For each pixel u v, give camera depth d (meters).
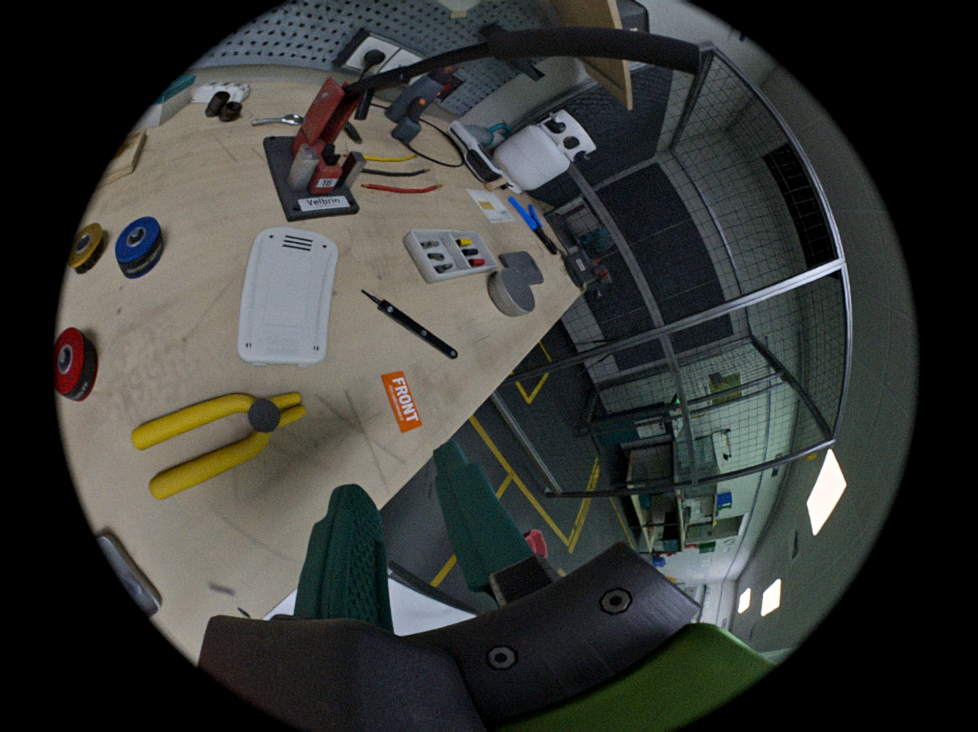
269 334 0.140
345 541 0.058
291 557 0.105
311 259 0.177
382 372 0.218
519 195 0.728
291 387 0.154
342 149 0.239
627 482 2.620
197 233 0.098
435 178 0.388
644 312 2.314
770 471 1.990
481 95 0.465
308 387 0.165
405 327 0.249
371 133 0.292
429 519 1.060
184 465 0.069
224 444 0.103
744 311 1.695
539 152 0.537
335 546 0.055
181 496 0.062
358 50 0.140
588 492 1.551
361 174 0.257
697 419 2.474
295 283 0.162
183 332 0.092
